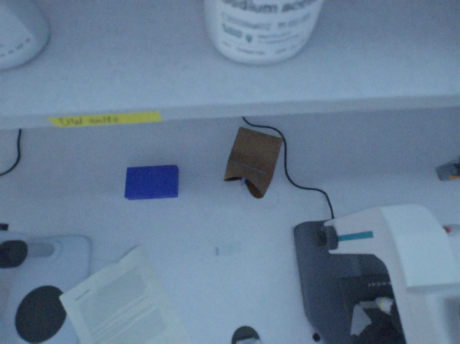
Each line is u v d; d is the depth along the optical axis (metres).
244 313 0.601
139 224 0.678
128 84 0.202
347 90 0.199
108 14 0.231
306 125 0.784
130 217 0.684
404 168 0.732
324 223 0.616
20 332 0.560
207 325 0.592
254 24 0.167
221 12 0.170
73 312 0.569
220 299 0.612
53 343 0.555
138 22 0.227
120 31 0.223
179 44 0.217
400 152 0.750
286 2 0.152
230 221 0.680
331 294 0.569
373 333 0.426
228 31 0.181
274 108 0.203
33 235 0.668
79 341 0.573
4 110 0.194
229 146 0.759
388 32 0.222
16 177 0.727
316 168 0.733
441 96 0.199
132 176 0.691
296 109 0.206
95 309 0.604
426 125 0.783
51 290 0.591
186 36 0.220
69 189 0.713
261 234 0.667
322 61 0.210
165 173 0.694
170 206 0.695
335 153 0.750
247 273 0.633
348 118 0.793
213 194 0.707
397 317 0.370
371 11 0.231
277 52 0.192
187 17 0.229
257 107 0.200
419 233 0.356
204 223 0.678
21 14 0.189
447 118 0.792
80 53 0.214
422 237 0.353
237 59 0.203
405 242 0.351
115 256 0.648
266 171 0.726
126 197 0.671
